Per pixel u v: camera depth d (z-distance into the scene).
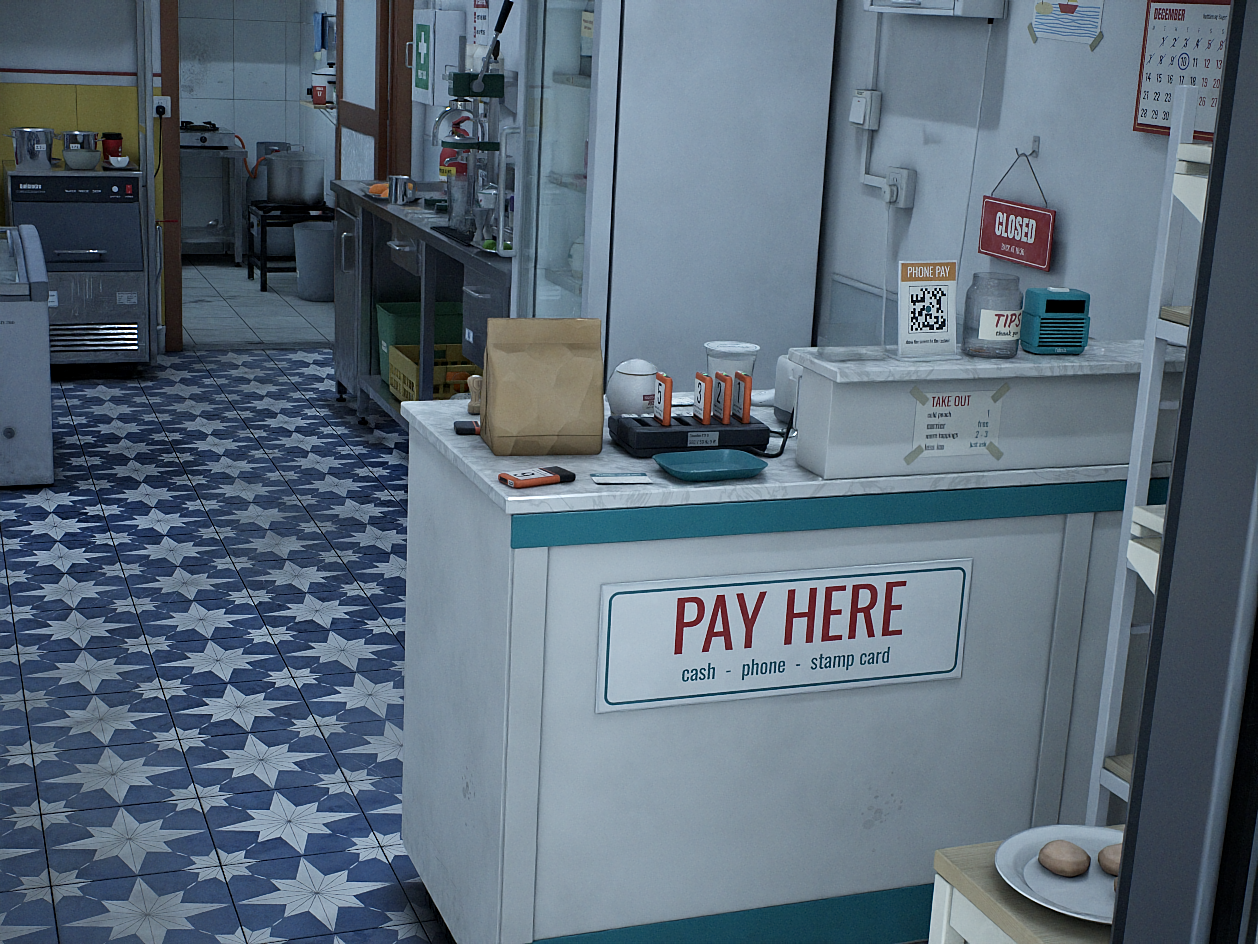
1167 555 1.209
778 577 2.710
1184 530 1.004
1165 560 1.209
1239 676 0.976
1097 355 2.838
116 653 4.340
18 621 4.520
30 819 3.471
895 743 2.870
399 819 3.547
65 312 7.110
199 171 10.550
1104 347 2.911
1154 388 2.706
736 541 2.675
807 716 2.798
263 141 10.636
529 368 2.731
